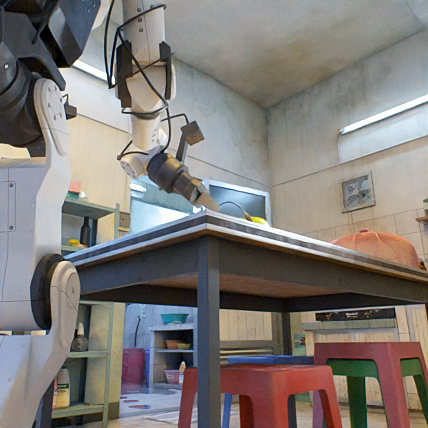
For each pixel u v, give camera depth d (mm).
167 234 858
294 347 4253
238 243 897
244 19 3781
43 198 777
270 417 844
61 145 782
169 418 2892
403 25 3875
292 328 4316
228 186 4223
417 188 3683
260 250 944
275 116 5098
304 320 4224
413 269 1435
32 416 714
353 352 1358
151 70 887
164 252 928
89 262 1111
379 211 3893
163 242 899
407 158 3802
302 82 4711
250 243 918
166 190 1085
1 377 666
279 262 984
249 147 4810
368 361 1321
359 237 1568
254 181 4730
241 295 1881
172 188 1090
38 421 1185
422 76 3857
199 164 4155
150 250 970
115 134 3514
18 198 753
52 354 720
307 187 4539
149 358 5389
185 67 4339
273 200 4850
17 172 758
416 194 3678
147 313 6160
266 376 877
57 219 837
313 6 3643
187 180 1051
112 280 1063
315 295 1978
